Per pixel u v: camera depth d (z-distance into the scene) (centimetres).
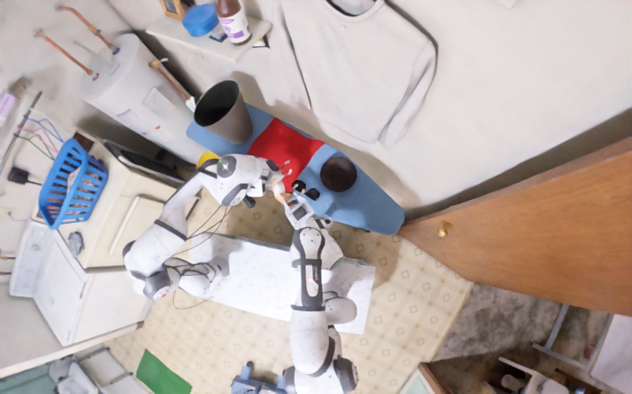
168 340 179.3
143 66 101.5
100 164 108.2
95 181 101.5
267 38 71.3
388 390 170.7
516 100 42.5
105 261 119.3
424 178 108.5
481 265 122.3
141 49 97.7
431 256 192.1
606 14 16.6
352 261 178.1
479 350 174.6
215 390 170.8
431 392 136.7
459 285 186.8
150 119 127.1
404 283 188.5
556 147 44.6
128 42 94.7
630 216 27.4
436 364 173.9
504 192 56.2
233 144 120.9
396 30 39.9
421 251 193.0
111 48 89.4
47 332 90.9
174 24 64.3
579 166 31.4
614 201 28.8
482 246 96.9
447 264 179.2
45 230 100.7
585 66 25.4
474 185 86.4
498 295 183.5
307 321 57.0
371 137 90.0
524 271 87.2
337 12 42.6
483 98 48.5
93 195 104.0
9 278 87.8
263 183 76.9
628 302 43.9
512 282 110.9
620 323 103.9
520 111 44.2
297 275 124.1
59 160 91.1
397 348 178.2
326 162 113.4
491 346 174.6
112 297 130.3
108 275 120.8
